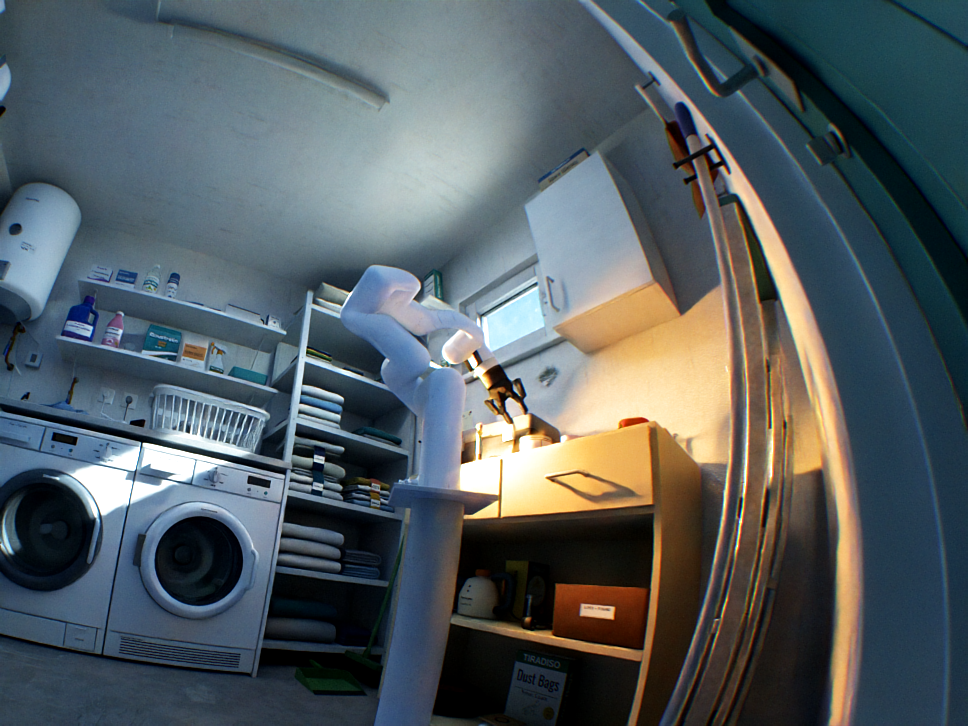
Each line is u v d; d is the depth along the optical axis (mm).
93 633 1406
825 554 306
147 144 1561
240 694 1311
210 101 1297
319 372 2036
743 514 342
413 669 727
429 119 1170
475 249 1747
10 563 1320
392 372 928
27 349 2019
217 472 1583
